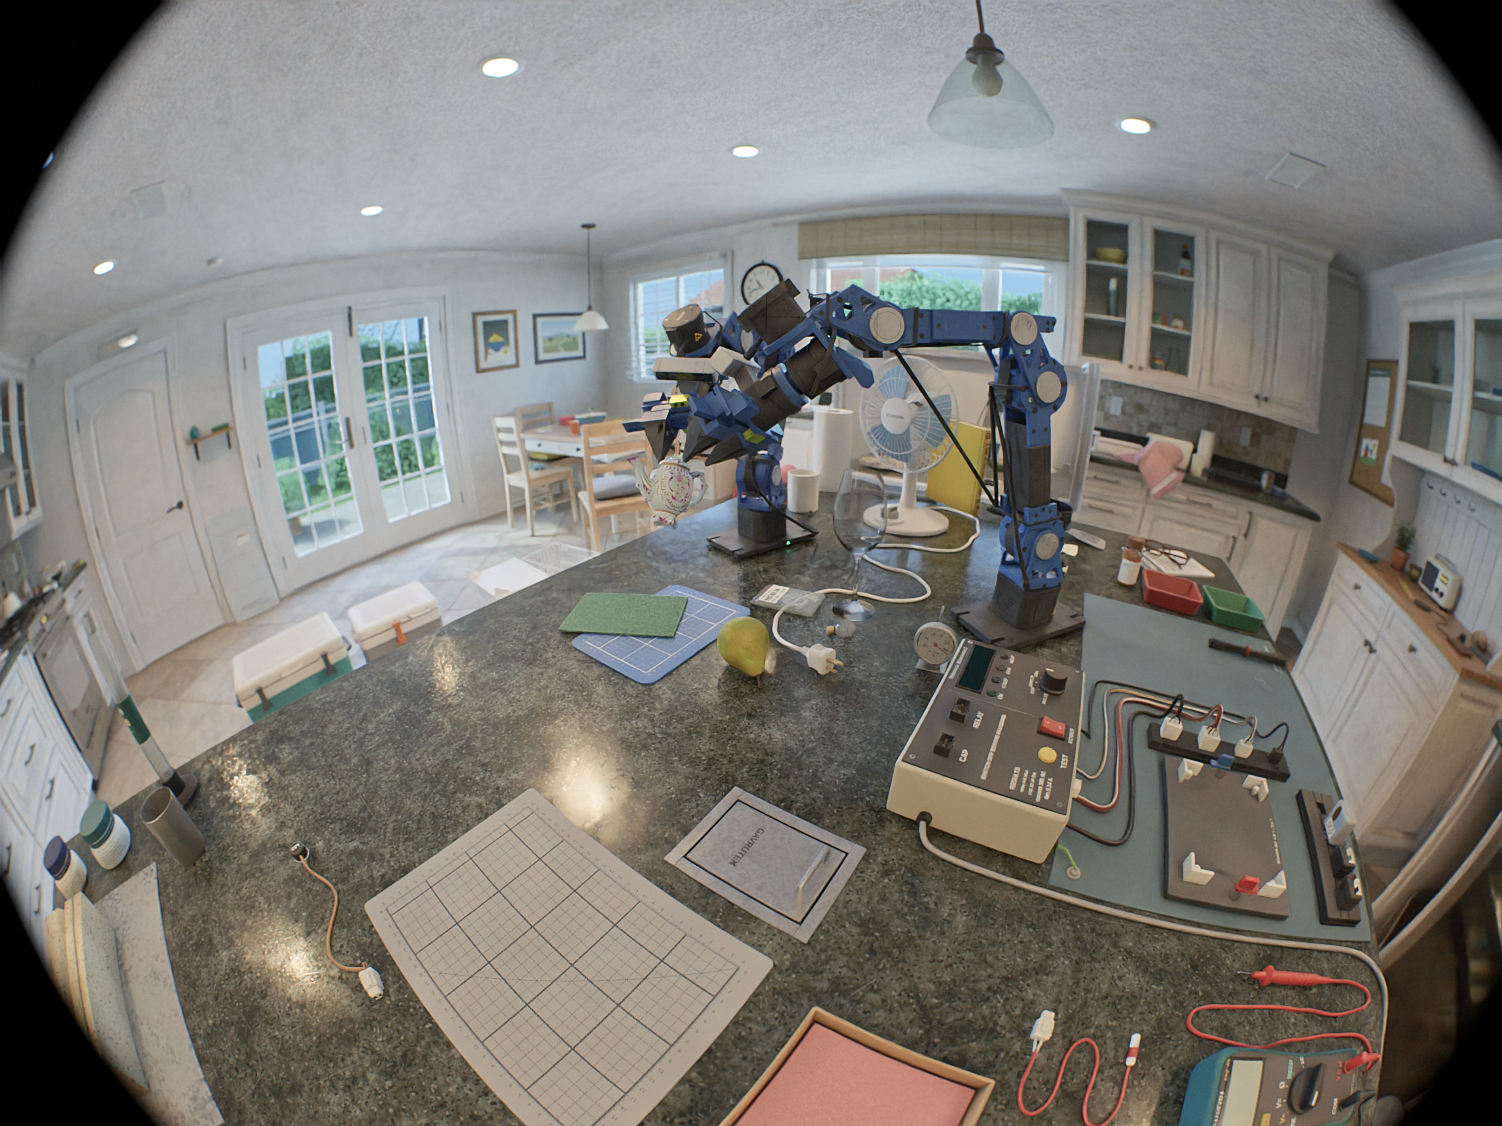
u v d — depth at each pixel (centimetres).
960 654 55.1
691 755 50.7
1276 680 54.1
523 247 347.3
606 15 78.9
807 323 49.8
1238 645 62.0
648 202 277.6
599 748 50.8
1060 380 56.4
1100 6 53.5
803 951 30.9
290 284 205.1
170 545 168.7
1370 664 100.1
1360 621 113.2
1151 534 226.6
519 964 27.1
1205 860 30.7
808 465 332.9
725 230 358.8
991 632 70.3
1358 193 60.4
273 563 248.3
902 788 41.1
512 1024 22.4
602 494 289.7
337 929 24.5
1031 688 48.5
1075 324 232.8
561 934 30.3
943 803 39.1
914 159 200.2
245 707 116.4
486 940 28.3
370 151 113.4
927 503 135.1
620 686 61.2
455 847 36.0
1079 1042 20.3
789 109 154.0
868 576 91.7
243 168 70.5
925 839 39.1
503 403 401.9
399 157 129.5
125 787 74.0
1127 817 38.8
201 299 145.5
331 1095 10.8
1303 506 173.0
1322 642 142.4
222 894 20.8
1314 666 145.3
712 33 96.3
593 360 474.7
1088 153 148.2
